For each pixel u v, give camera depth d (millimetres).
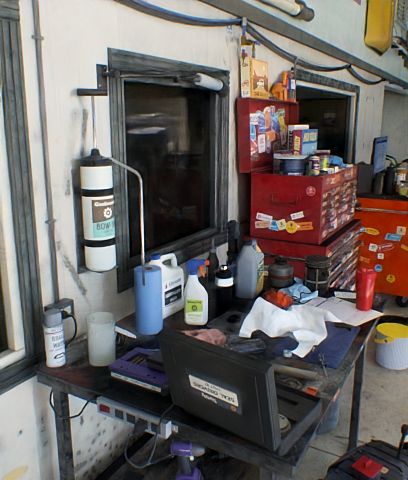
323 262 2345
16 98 1589
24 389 1787
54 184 1802
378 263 4460
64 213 1863
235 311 2150
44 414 1891
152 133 3867
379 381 3238
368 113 6455
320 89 4589
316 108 7651
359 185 4439
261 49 3261
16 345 1747
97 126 1966
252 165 3234
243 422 1211
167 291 2073
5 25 1521
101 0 1902
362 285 2135
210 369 1202
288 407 1412
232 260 2471
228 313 2127
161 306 1947
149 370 1558
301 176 2875
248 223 3405
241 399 1176
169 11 2225
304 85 4135
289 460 1216
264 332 1929
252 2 3049
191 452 1954
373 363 3479
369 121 6569
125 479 2041
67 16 1761
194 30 2513
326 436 2672
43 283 1810
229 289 2154
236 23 2844
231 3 2772
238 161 3150
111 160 1848
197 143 3677
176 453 1964
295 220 2948
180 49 2421
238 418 1217
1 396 1698
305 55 4036
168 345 1266
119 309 2232
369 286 2129
